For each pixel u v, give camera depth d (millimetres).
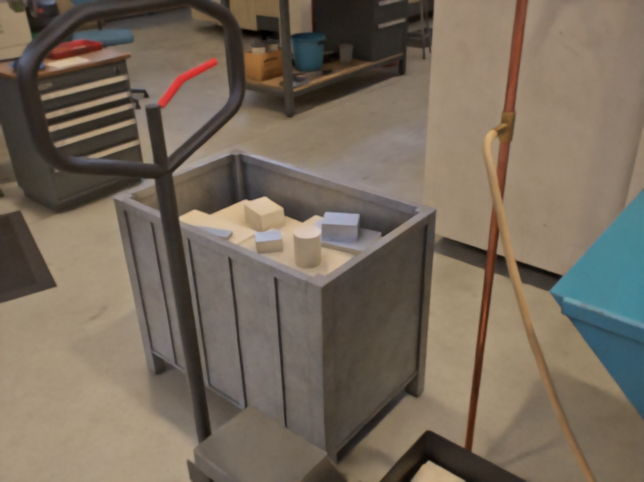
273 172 2090
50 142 924
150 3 983
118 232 3082
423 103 4829
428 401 2004
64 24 889
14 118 3149
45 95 2994
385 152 3938
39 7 5085
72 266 2805
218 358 1834
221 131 4375
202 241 1633
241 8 7130
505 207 2495
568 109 2185
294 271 1457
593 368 2121
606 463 1770
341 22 5248
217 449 1292
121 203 1833
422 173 3628
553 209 2366
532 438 1857
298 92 4595
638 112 2043
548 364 2144
